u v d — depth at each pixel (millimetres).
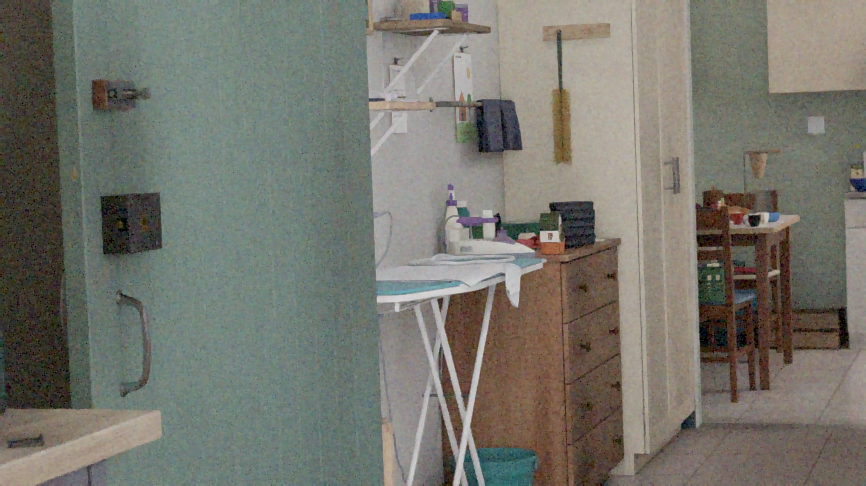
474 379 5071
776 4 9926
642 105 6440
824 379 8726
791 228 10290
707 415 7762
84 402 2488
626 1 6364
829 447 6888
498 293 5677
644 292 6413
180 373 2750
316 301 3300
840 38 9837
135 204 2525
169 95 2732
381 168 5257
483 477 5408
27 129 3346
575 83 6437
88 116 2487
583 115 6436
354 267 3549
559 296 5620
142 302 2633
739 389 8501
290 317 3178
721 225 8041
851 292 9791
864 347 9846
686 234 7291
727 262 8053
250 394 3003
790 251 9347
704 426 7478
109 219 2514
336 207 3409
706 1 10348
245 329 2989
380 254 5233
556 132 6403
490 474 5407
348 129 3532
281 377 3134
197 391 2806
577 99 6439
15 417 2371
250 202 3019
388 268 5099
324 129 3357
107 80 2496
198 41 2835
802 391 8359
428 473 5415
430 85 5726
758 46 10278
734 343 8084
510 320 5672
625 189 6409
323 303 3334
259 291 3048
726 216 8018
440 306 5737
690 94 7468
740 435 7228
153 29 2684
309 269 3270
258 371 3037
